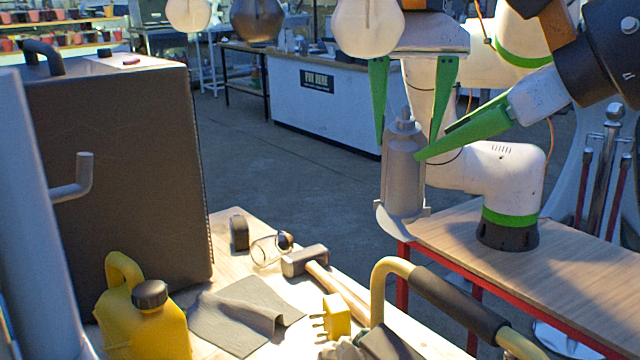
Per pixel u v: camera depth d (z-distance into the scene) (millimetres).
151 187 875
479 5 5464
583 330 987
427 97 1010
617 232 2331
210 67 7025
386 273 524
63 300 135
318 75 4462
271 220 3215
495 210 1247
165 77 834
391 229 556
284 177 3901
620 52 380
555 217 2498
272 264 1070
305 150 4492
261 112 5821
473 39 888
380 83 551
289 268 1003
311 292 970
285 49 5048
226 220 1273
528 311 1090
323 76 4409
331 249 2849
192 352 824
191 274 969
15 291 127
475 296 1687
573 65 418
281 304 935
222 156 4413
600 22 390
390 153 542
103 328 768
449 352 805
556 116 5260
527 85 417
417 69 949
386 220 569
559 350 2006
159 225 904
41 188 126
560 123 5018
